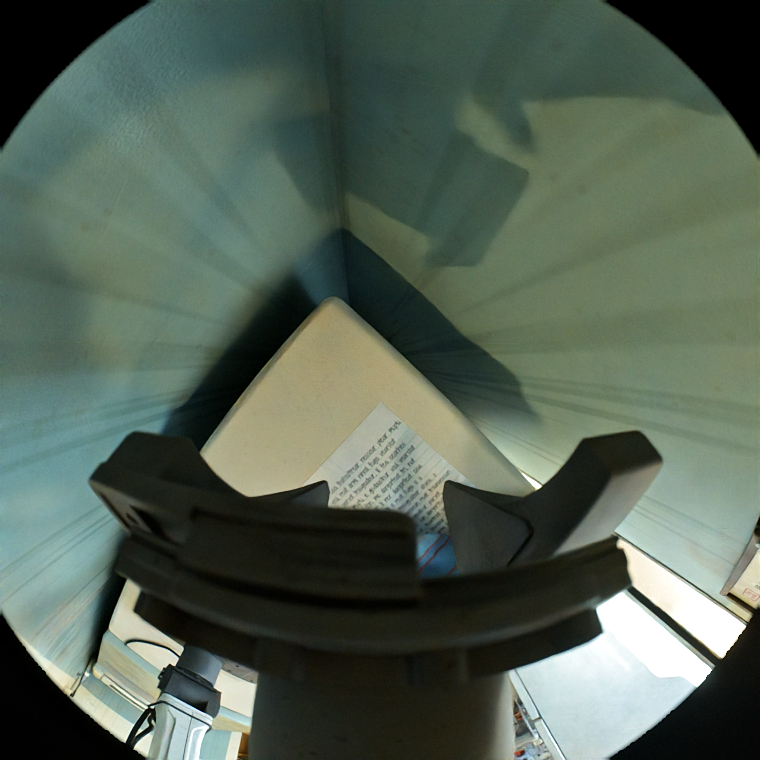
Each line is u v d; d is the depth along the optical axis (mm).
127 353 135
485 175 98
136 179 61
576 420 225
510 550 63
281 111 91
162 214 91
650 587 523
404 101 82
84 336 89
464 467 245
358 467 238
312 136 128
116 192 57
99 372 116
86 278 71
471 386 468
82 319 81
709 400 63
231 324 258
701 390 67
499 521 73
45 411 74
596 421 191
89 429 128
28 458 63
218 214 127
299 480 235
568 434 267
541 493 54
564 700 383
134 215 75
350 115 110
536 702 478
